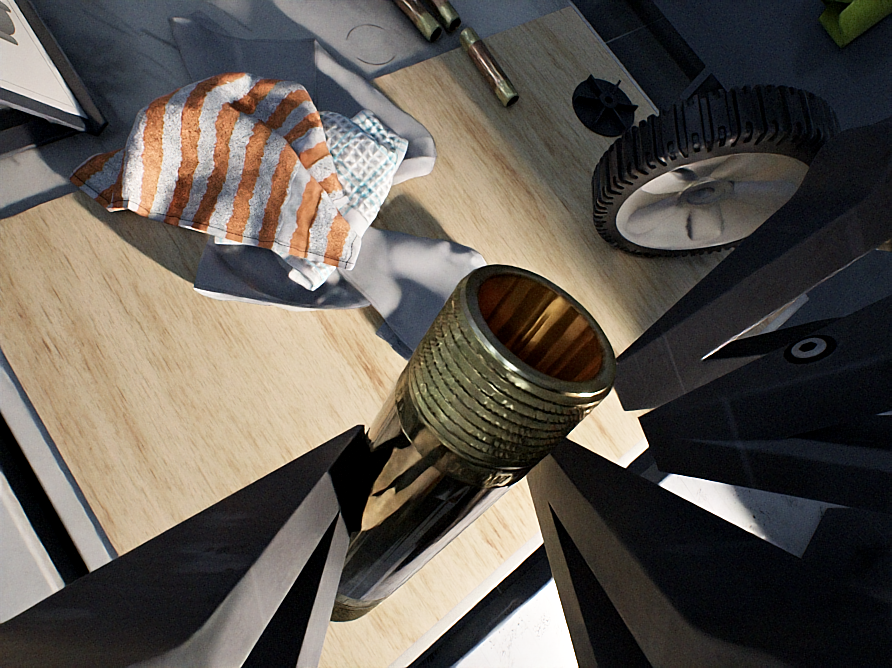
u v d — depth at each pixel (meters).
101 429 0.357
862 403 0.058
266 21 0.499
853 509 0.487
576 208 0.521
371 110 0.480
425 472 0.068
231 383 0.388
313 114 0.428
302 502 0.064
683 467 0.073
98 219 0.400
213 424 0.376
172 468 0.361
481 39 0.559
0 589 0.320
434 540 0.081
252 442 0.379
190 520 0.060
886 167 0.082
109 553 0.339
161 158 0.408
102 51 0.446
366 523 0.082
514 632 0.387
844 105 1.464
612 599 0.056
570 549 0.074
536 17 0.594
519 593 0.422
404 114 0.480
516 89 0.549
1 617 0.316
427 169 0.475
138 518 0.347
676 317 0.091
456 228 0.478
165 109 0.401
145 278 0.395
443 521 0.075
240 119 0.407
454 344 0.059
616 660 0.062
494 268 0.067
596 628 0.065
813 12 1.409
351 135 0.434
